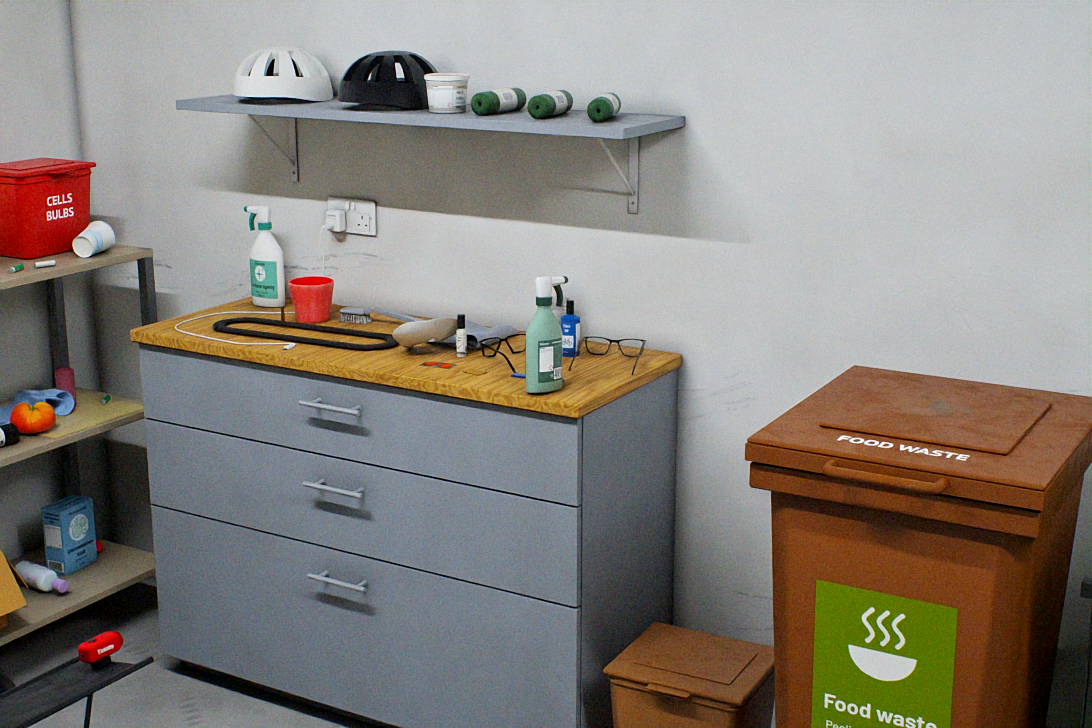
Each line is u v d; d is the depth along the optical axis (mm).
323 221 3801
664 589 3465
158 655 3933
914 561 2469
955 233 2982
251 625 3613
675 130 3244
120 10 3993
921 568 2466
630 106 3286
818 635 2597
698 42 3170
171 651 3783
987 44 2868
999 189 2919
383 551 3342
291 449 3415
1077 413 2667
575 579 3089
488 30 3426
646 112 3269
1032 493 2313
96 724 3581
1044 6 2800
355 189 3726
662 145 3268
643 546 3337
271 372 3392
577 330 3316
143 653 3945
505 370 3220
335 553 3418
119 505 4444
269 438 3442
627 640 3332
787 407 3257
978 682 2471
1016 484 2324
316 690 3550
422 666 3360
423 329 3285
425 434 3205
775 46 3085
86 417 3909
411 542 3294
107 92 4086
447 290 3652
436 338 3339
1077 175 2838
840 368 3173
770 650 3143
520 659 3211
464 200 3566
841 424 2579
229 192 3941
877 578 2511
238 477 3522
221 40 3838
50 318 4143
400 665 3393
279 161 3830
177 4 3886
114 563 4116
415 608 3331
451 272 3633
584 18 3295
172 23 3910
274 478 3462
